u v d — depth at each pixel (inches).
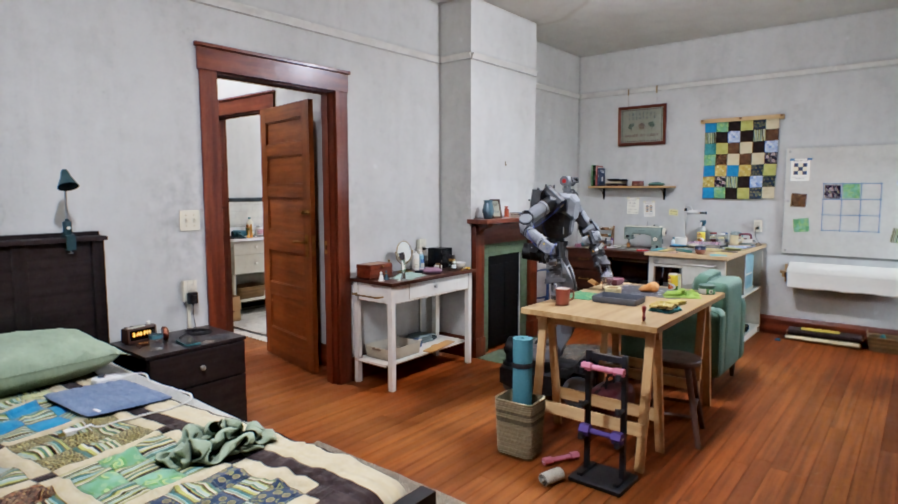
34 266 104.36
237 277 271.44
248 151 272.46
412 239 186.13
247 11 136.80
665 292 144.42
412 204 185.18
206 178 131.13
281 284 188.18
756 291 224.55
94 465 65.22
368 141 169.20
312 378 171.32
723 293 144.15
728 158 228.50
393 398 154.73
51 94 107.91
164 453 66.51
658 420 120.95
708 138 232.52
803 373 174.70
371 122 169.67
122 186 118.32
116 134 116.89
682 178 241.38
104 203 115.92
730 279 161.13
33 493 59.18
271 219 191.94
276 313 193.57
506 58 198.51
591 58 262.47
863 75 200.92
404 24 177.78
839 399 153.09
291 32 147.01
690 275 188.51
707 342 144.68
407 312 186.30
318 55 153.81
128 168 119.01
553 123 250.82
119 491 59.48
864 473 113.33
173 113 125.40
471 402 151.69
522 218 141.10
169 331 127.46
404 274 161.69
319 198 180.28
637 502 103.09
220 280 135.17
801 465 116.65
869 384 164.74
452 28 187.24
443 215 195.31
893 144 196.21
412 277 165.48
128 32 117.52
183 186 128.00
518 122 206.53
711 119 230.84
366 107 167.84
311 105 168.23
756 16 204.39
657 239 236.29
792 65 213.89
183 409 81.82
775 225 221.18
